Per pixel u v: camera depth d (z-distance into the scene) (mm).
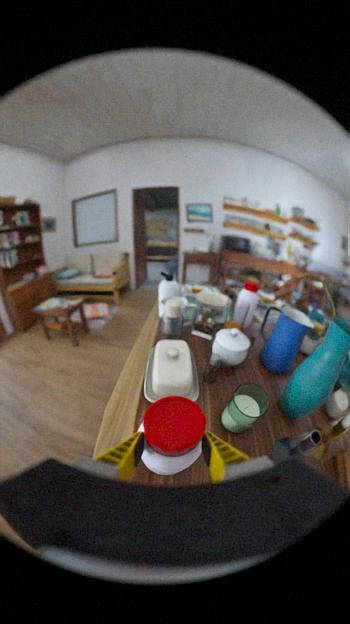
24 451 492
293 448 116
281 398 227
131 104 622
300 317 285
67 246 2894
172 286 486
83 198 2351
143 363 373
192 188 2026
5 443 468
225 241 2045
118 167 1956
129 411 256
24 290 1644
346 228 1188
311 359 166
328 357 128
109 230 2686
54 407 882
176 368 283
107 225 2638
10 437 532
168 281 492
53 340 1632
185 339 457
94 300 2713
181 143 1555
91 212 2525
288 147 741
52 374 1172
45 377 1127
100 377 1203
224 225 2167
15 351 1379
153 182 2070
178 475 146
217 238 2395
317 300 2087
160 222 5915
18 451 470
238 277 2303
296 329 247
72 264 2828
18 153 762
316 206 1391
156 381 266
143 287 3284
